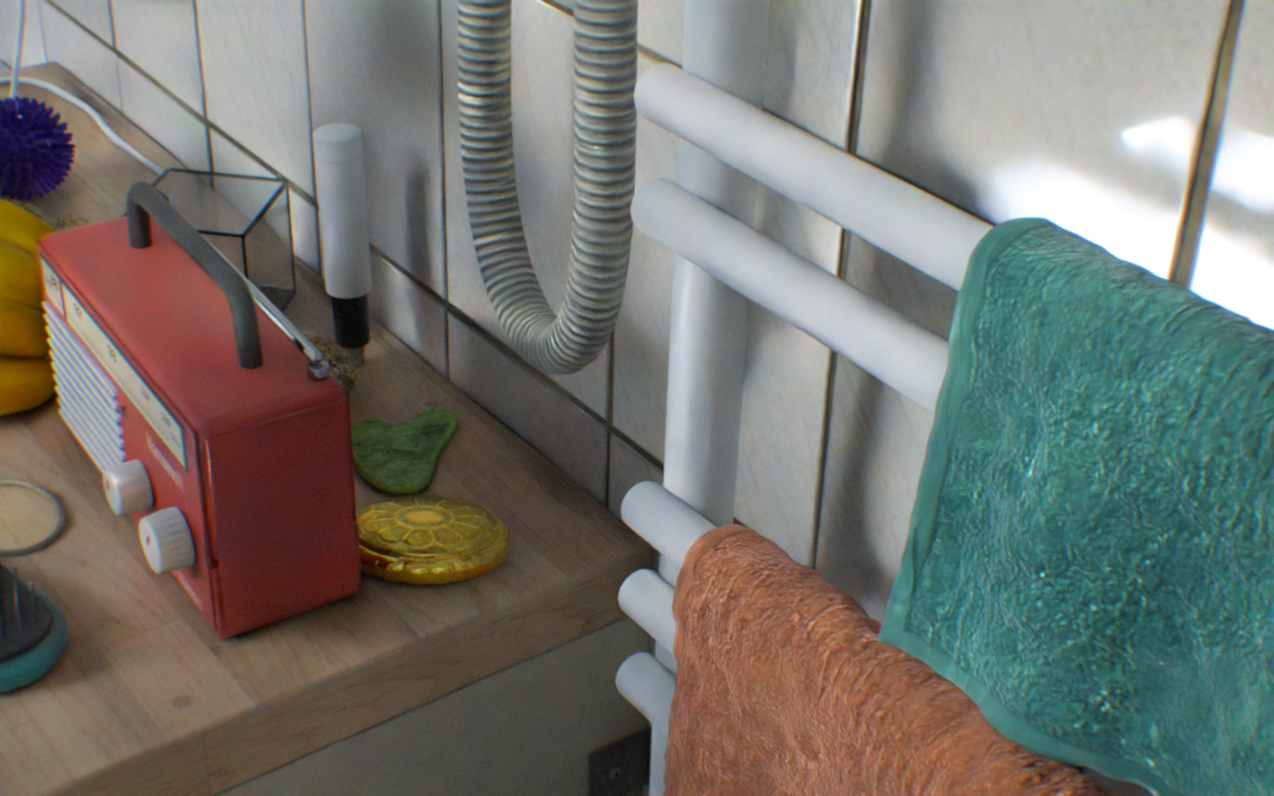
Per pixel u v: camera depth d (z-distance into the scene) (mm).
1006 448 540
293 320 1106
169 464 827
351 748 851
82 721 793
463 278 1009
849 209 577
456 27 937
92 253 916
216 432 785
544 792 953
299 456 814
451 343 1043
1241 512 473
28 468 960
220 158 1249
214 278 823
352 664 832
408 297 1072
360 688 838
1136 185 604
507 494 952
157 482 853
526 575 893
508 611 875
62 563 890
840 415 768
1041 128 631
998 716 567
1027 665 551
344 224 1002
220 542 811
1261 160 561
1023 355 522
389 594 877
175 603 866
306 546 839
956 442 556
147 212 912
